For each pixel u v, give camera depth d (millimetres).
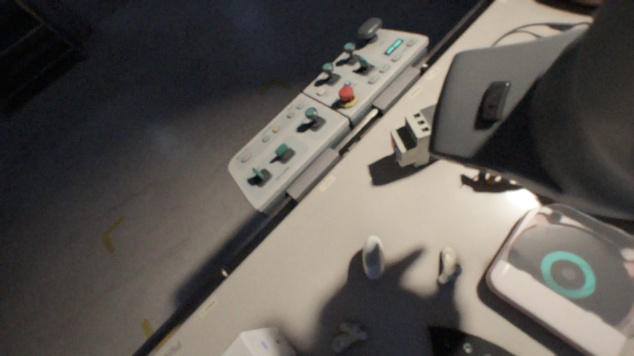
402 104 515
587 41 75
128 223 1608
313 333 384
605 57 66
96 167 1901
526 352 319
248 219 1417
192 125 1842
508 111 137
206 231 1449
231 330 414
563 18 509
